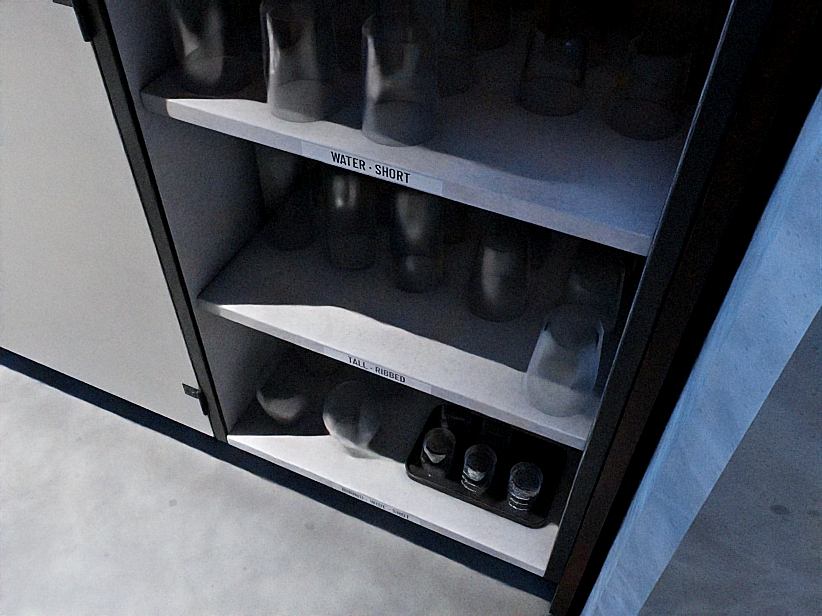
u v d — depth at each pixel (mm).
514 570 1071
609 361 830
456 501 1011
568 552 894
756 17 418
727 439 499
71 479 1160
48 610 1025
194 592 1044
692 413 530
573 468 1048
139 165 739
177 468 1176
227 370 1016
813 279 395
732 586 601
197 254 862
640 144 644
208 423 1071
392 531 1109
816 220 383
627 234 570
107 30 635
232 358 1018
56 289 990
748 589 594
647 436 884
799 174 403
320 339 846
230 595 1042
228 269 920
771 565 561
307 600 1039
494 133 652
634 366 640
